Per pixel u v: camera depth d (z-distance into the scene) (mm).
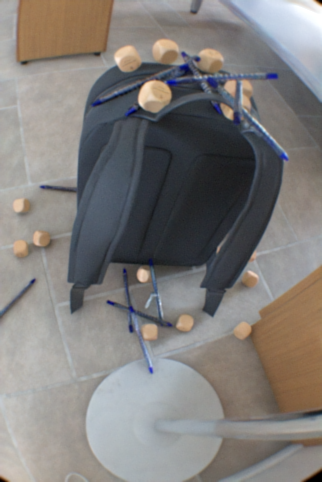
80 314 720
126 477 549
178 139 458
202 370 707
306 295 560
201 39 1405
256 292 823
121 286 769
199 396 656
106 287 761
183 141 462
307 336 572
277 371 677
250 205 459
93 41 1121
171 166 506
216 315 775
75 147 943
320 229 965
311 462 459
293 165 1079
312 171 1086
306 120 1235
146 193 550
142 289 774
